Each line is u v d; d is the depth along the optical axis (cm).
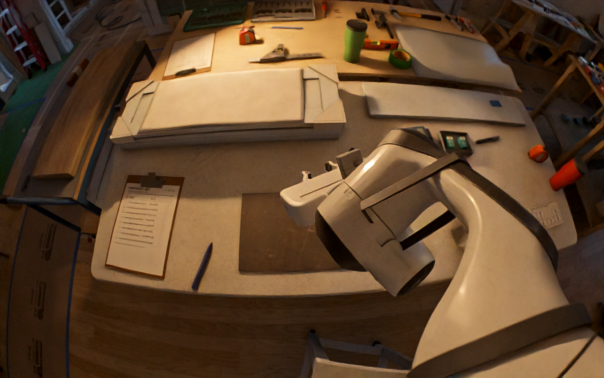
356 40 88.3
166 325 119.4
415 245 30.1
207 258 65.9
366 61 100.5
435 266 64.2
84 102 93.9
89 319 115.3
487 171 78.2
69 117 90.0
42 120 197.5
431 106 89.1
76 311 116.4
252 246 67.4
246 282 63.2
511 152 82.2
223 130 77.3
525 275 9.5
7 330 96.5
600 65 109.1
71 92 98.7
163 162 80.1
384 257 27.3
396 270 27.8
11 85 229.0
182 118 77.5
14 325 100.5
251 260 65.6
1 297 108.4
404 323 121.0
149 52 128.4
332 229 27.0
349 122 87.0
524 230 11.8
